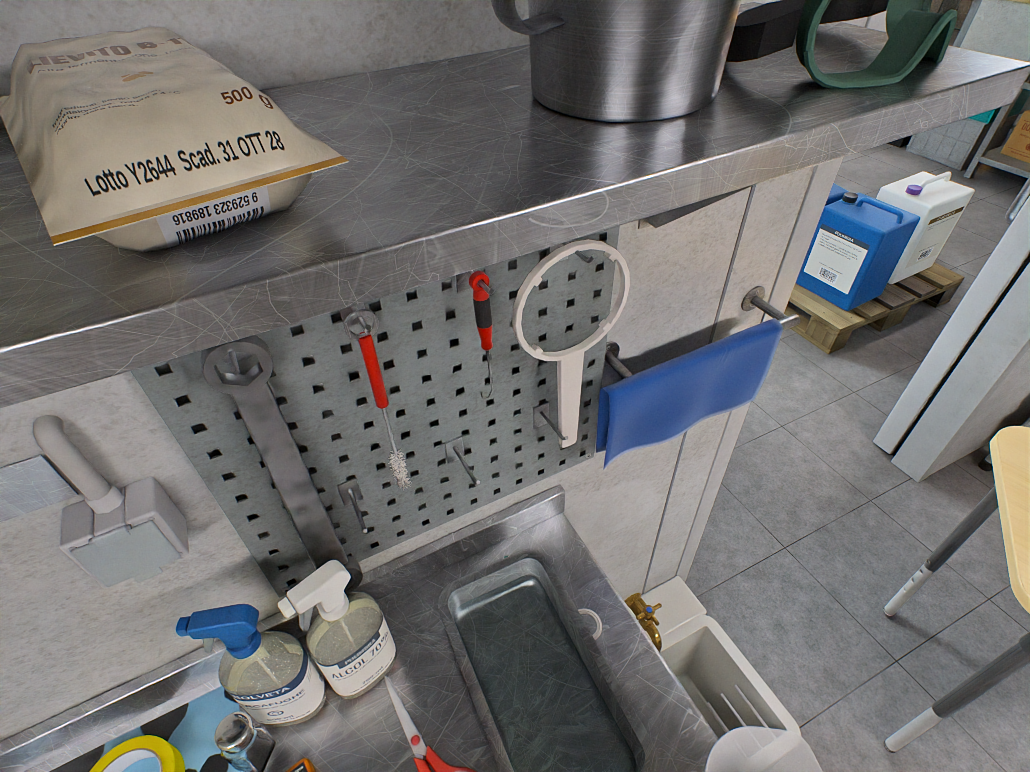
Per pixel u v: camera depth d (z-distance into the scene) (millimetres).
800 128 345
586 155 328
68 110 230
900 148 4166
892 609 1734
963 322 1796
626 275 649
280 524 693
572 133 352
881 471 2147
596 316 757
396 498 765
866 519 2004
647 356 866
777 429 2307
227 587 748
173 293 239
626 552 1290
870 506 2041
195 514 650
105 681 751
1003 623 1744
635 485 1109
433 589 906
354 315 520
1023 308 1636
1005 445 1255
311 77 441
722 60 361
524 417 785
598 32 328
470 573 853
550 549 950
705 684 1548
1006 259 1643
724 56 361
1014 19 3733
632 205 315
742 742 658
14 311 233
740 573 1872
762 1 584
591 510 1089
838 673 1651
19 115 288
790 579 1853
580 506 1059
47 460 532
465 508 854
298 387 583
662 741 750
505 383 725
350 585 751
